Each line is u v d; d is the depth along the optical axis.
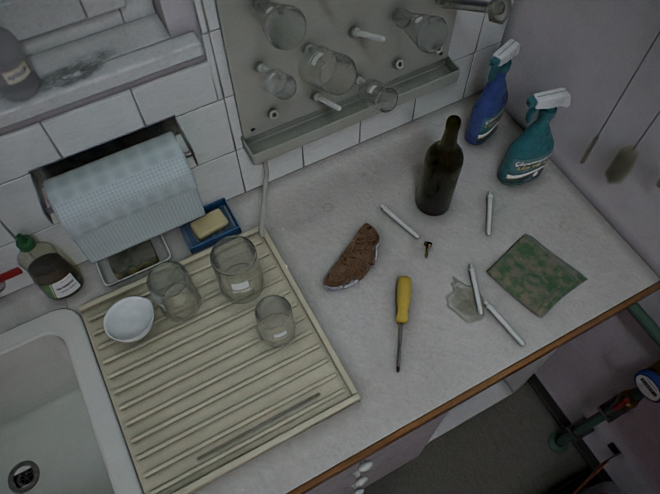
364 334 1.187
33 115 0.895
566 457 1.884
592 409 1.723
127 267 1.227
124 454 1.062
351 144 1.420
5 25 0.849
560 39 1.215
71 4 0.872
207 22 0.951
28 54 0.921
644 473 1.619
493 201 1.346
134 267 1.237
